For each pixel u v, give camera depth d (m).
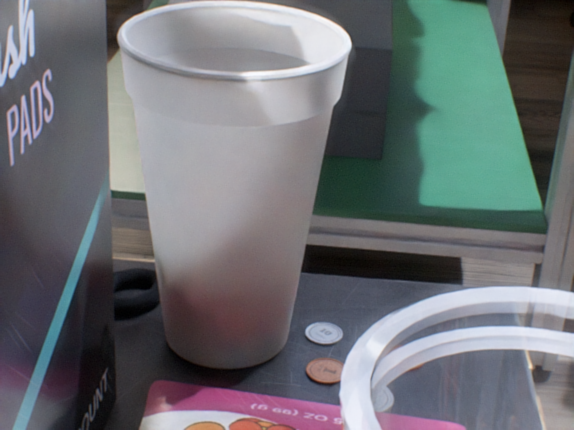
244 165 0.432
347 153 1.480
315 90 0.426
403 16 2.085
